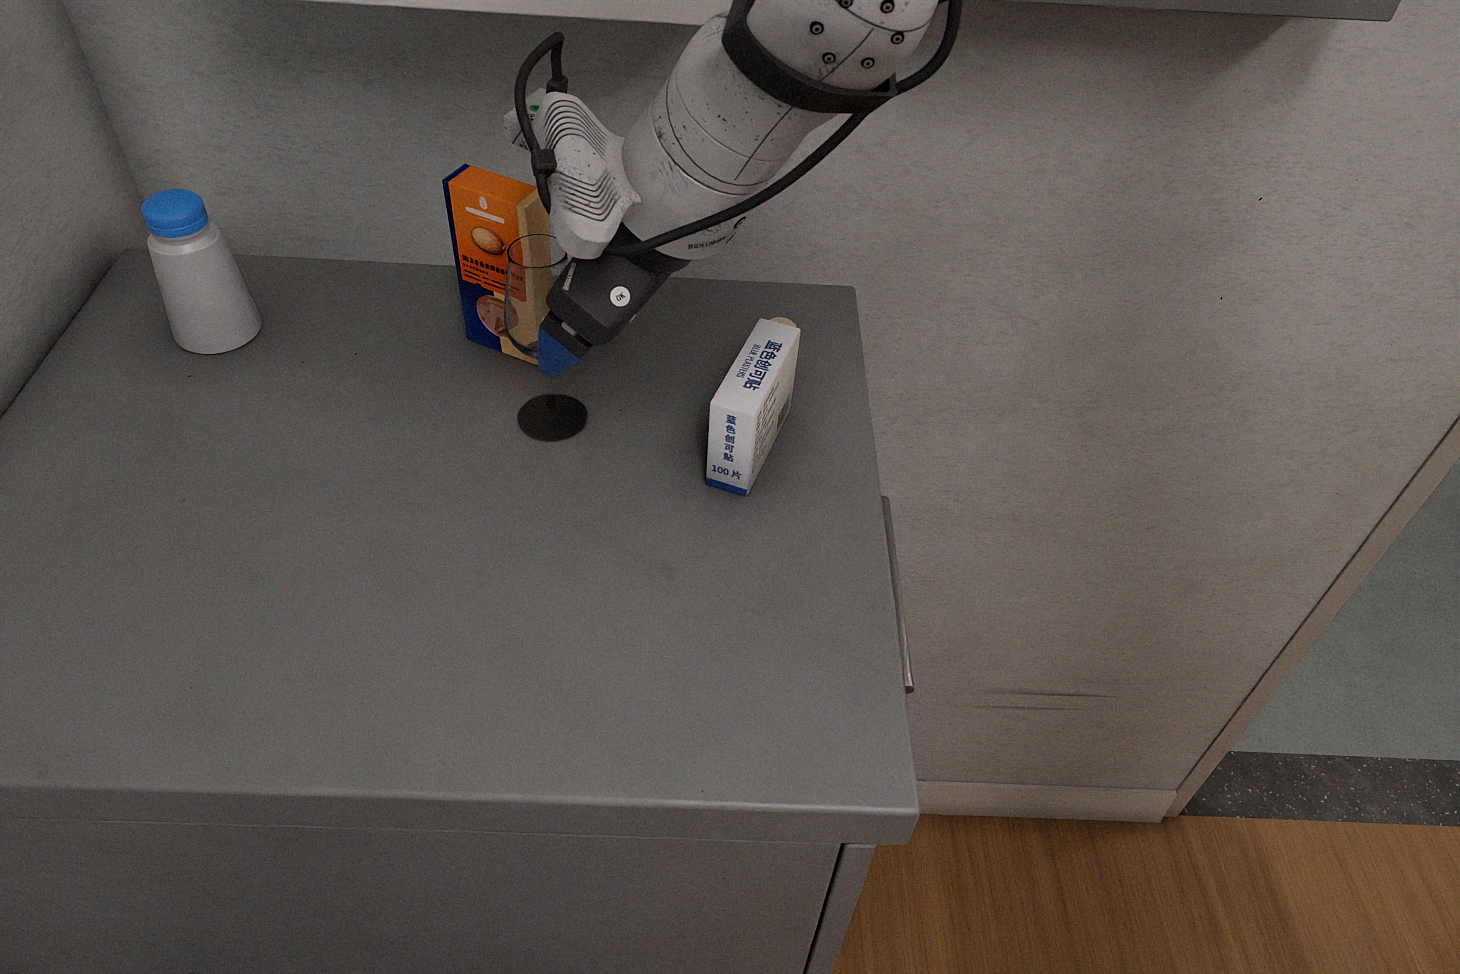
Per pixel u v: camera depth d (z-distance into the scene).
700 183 0.508
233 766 0.546
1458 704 1.867
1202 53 0.799
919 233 0.915
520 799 0.543
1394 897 1.614
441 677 0.590
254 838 0.578
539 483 0.698
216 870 0.608
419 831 0.571
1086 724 1.494
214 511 0.665
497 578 0.640
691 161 0.498
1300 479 1.131
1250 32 0.787
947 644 1.357
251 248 0.933
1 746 0.547
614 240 0.567
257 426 0.720
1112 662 1.382
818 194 0.888
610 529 0.673
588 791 0.547
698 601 0.637
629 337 0.810
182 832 0.573
